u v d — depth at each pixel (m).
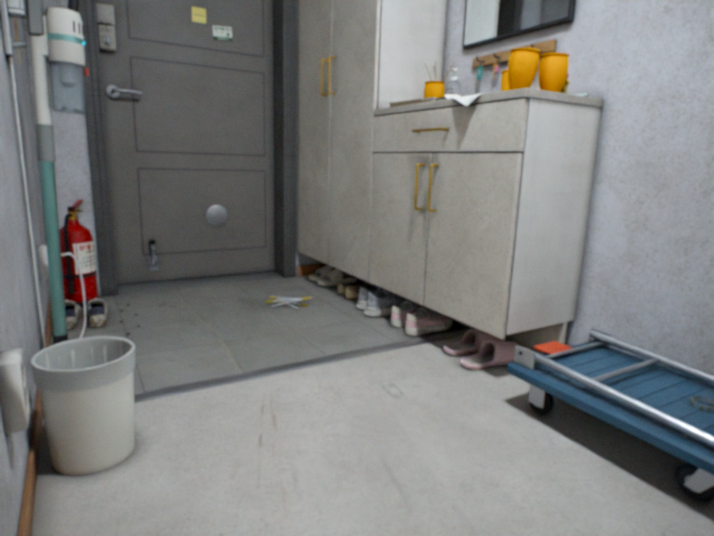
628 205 1.486
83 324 1.964
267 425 1.259
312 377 1.546
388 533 0.904
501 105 1.428
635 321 1.496
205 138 2.619
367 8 1.999
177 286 2.572
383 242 2.038
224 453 1.134
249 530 0.901
